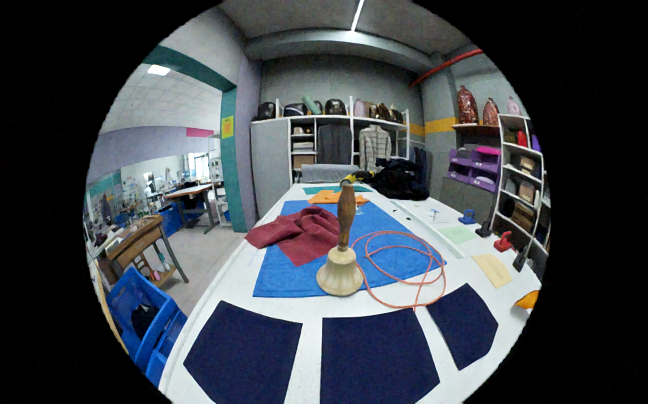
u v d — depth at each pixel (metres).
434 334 0.106
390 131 2.152
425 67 0.952
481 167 0.752
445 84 0.874
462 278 0.178
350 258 0.203
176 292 0.819
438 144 1.594
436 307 0.143
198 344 0.091
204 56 0.418
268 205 2.294
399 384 0.059
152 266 0.988
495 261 0.168
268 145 1.924
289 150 1.958
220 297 0.183
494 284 0.115
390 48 0.869
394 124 1.731
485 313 0.079
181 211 2.100
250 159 2.045
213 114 4.067
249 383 0.067
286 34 0.833
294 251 0.308
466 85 0.558
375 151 1.831
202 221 2.449
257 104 1.932
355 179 0.833
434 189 1.896
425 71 1.060
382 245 0.323
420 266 0.239
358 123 2.000
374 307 0.177
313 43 0.994
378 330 0.139
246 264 0.270
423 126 2.023
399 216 0.499
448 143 1.361
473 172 0.927
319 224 0.375
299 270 0.256
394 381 0.065
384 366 0.089
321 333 0.146
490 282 0.128
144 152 2.109
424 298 0.170
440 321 0.118
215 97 2.786
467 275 0.179
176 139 3.703
